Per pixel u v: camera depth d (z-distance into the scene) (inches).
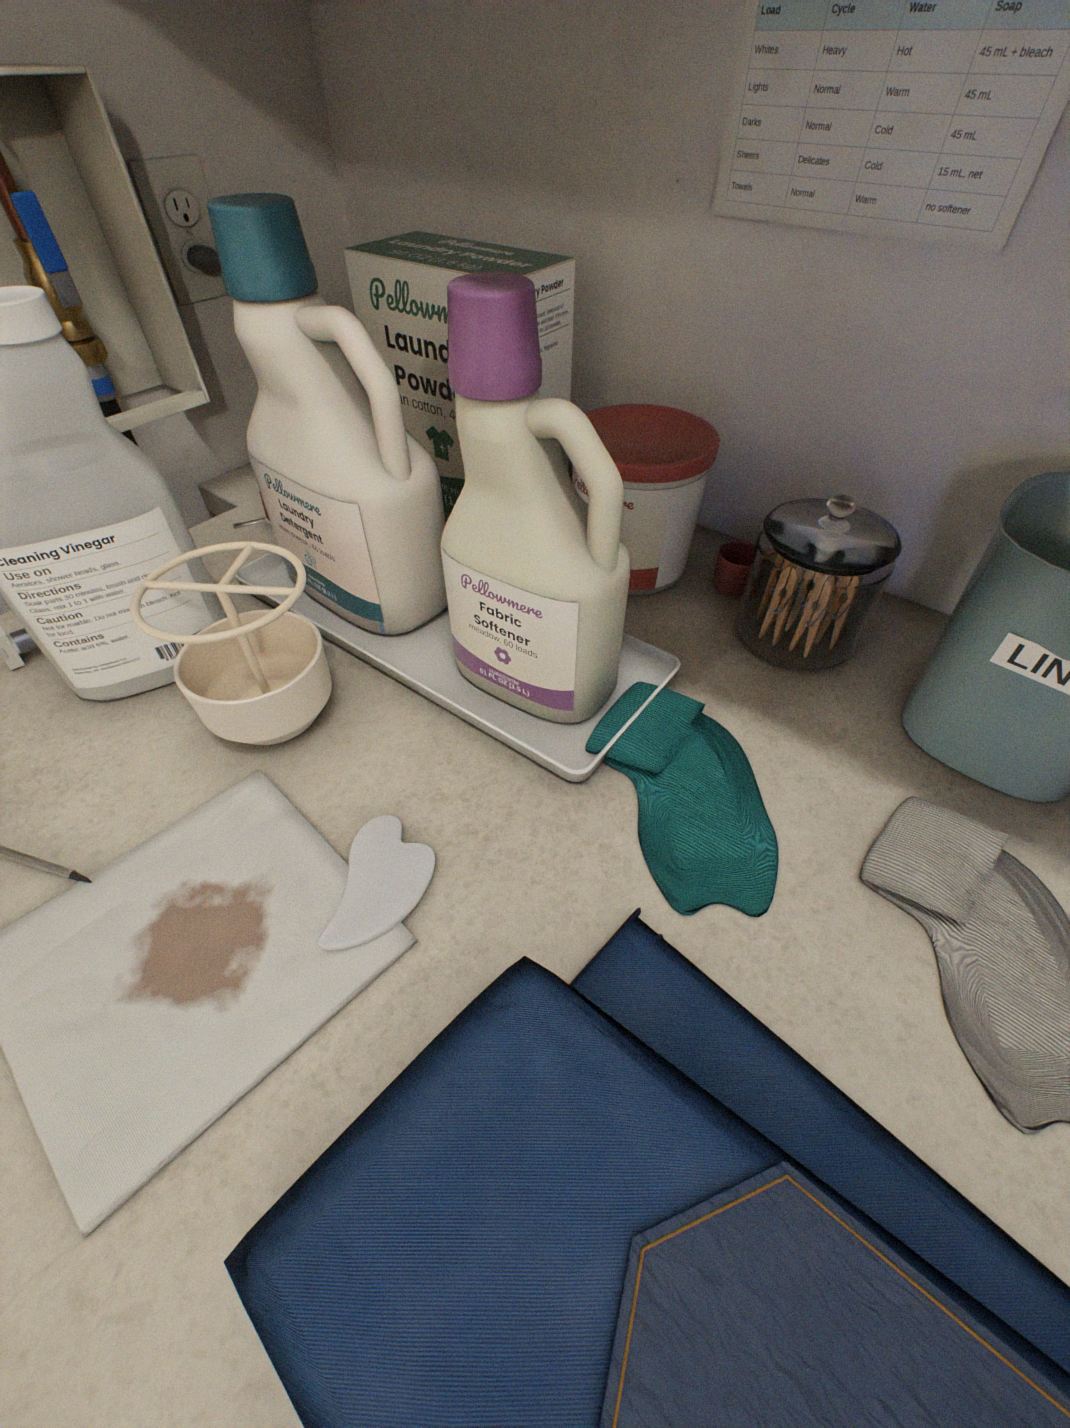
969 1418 8.18
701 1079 12.37
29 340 14.43
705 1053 12.71
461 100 23.36
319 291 30.30
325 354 17.67
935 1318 8.84
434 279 21.37
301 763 18.23
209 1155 11.83
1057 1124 12.19
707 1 17.67
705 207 20.54
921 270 18.14
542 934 14.76
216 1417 9.58
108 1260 10.81
